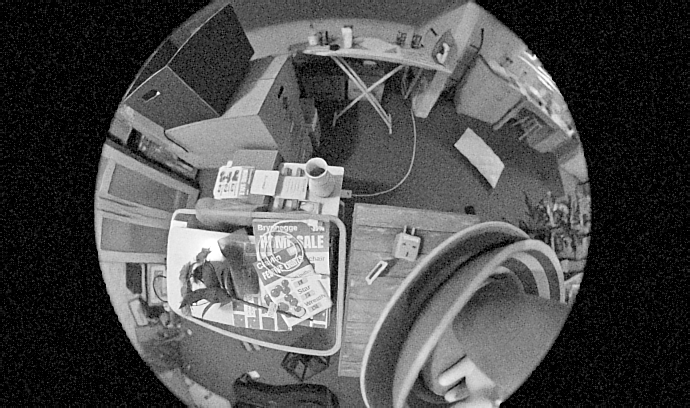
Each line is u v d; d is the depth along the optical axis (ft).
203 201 4.845
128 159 1.867
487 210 4.656
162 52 0.906
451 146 5.153
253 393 3.035
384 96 5.628
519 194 4.770
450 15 1.918
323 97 5.421
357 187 4.847
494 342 0.262
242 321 1.266
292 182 2.305
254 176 2.204
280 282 1.333
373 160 5.024
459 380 0.454
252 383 3.387
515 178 4.916
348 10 3.506
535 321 0.189
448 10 1.877
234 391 3.000
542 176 4.969
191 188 4.315
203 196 4.884
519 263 0.525
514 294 0.338
